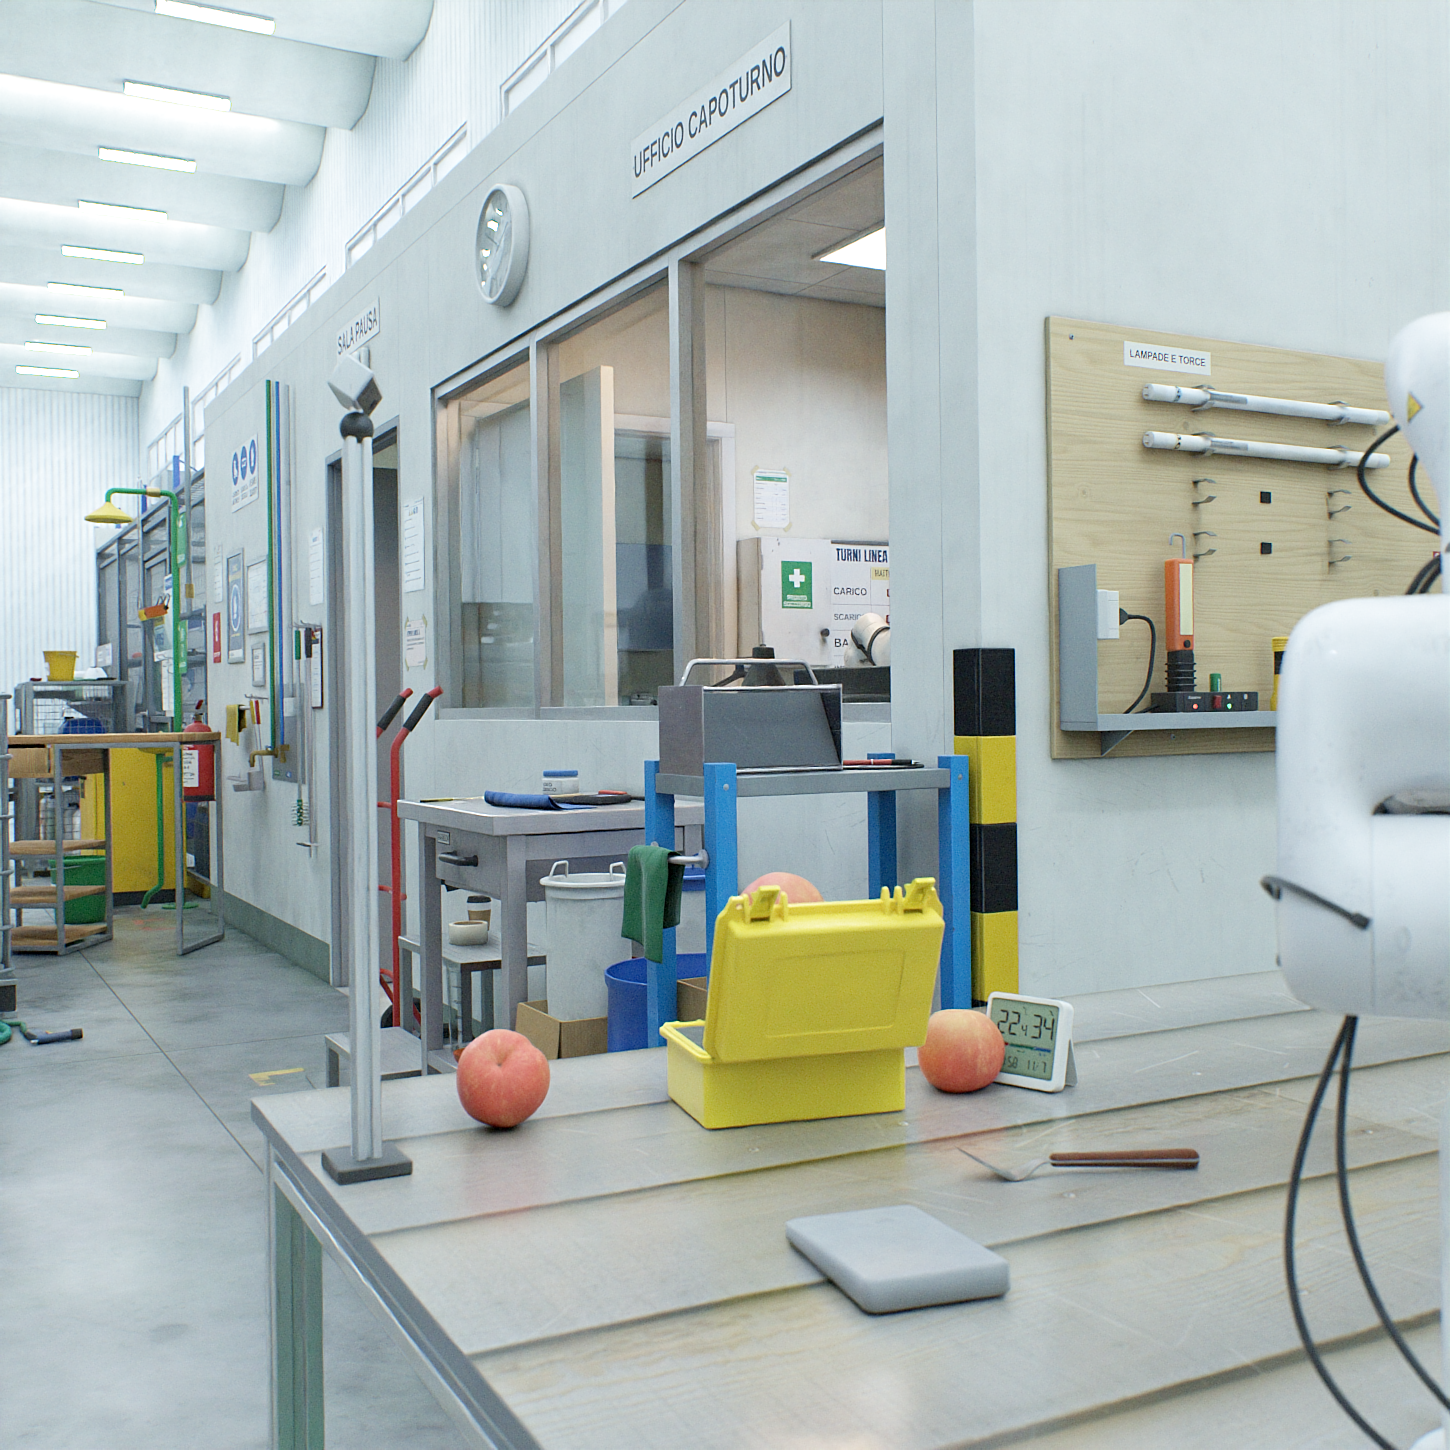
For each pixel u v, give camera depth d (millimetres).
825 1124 1352
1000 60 2455
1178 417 2620
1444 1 2974
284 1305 1432
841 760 2364
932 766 2550
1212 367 2658
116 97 16422
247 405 7269
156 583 9991
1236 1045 1638
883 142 2680
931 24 2526
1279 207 2755
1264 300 2736
